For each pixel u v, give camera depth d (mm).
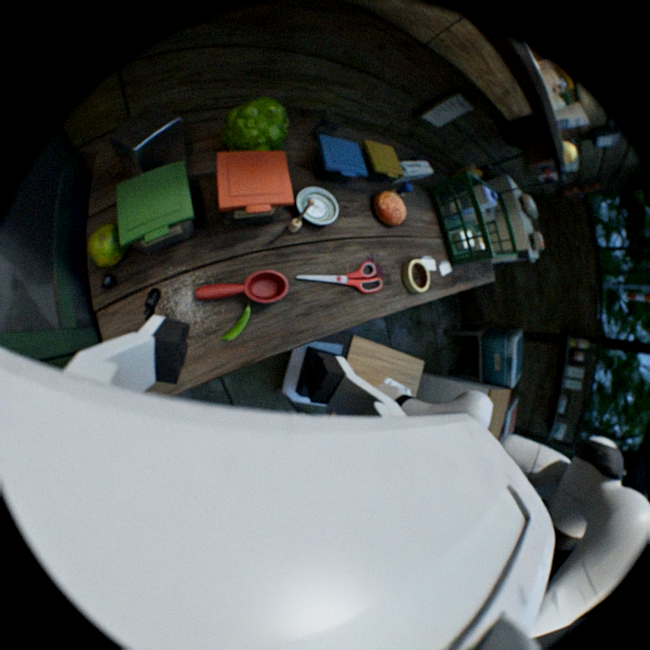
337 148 318
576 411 1169
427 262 567
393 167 394
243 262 338
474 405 415
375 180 450
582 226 702
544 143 212
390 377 741
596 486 108
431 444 50
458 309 2147
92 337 228
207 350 327
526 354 1633
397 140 502
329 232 410
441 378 1493
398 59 139
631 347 557
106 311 219
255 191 247
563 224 853
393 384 740
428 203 560
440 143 500
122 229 160
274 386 1252
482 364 1735
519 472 55
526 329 1564
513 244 634
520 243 717
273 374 1241
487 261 806
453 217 613
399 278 519
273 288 368
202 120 213
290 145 329
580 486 137
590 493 113
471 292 2014
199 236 289
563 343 1206
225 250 318
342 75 201
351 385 82
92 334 229
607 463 107
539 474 240
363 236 453
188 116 195
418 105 307
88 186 147
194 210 273
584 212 625
